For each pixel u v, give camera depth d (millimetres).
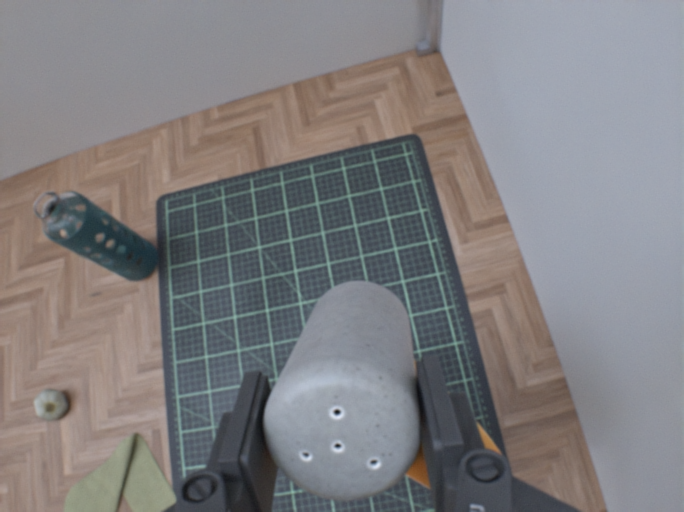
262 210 739
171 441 642
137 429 658
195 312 701
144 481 629
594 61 339
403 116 758
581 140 396
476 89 656
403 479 581
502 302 636
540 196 528
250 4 646
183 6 622
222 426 140
